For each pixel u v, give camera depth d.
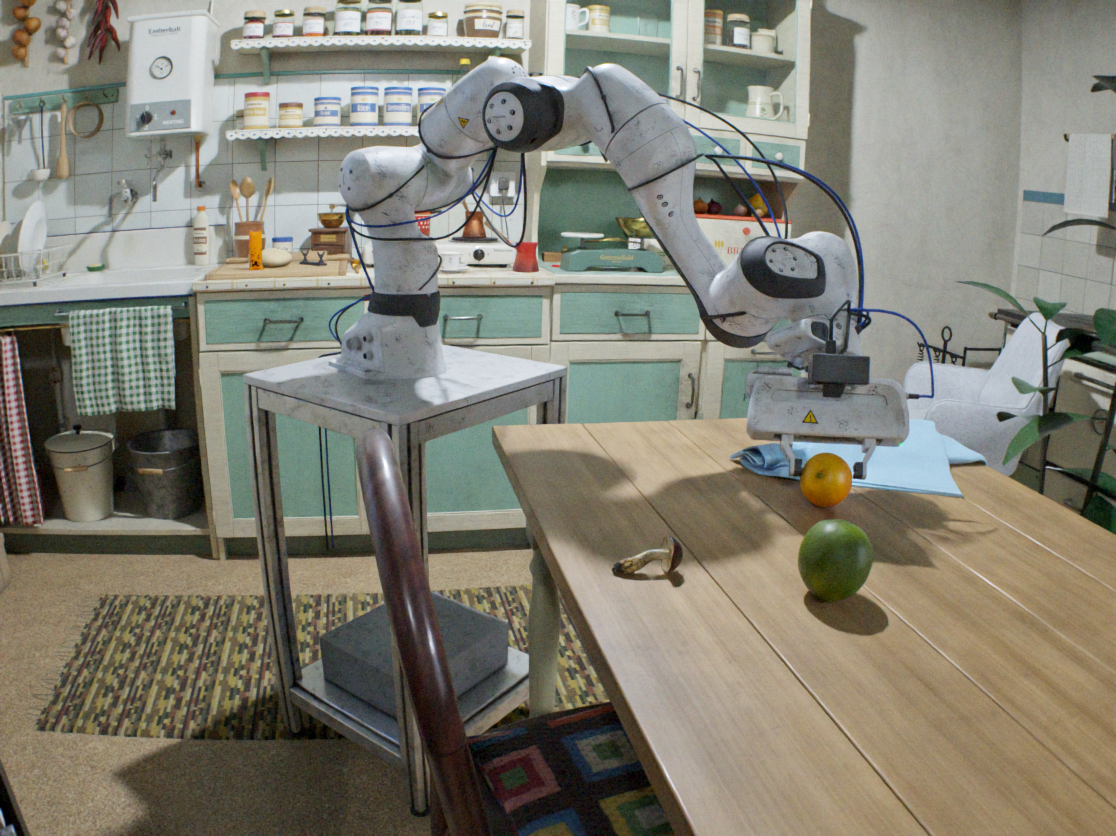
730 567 0.769
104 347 2.018
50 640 1.746
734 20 2.543
